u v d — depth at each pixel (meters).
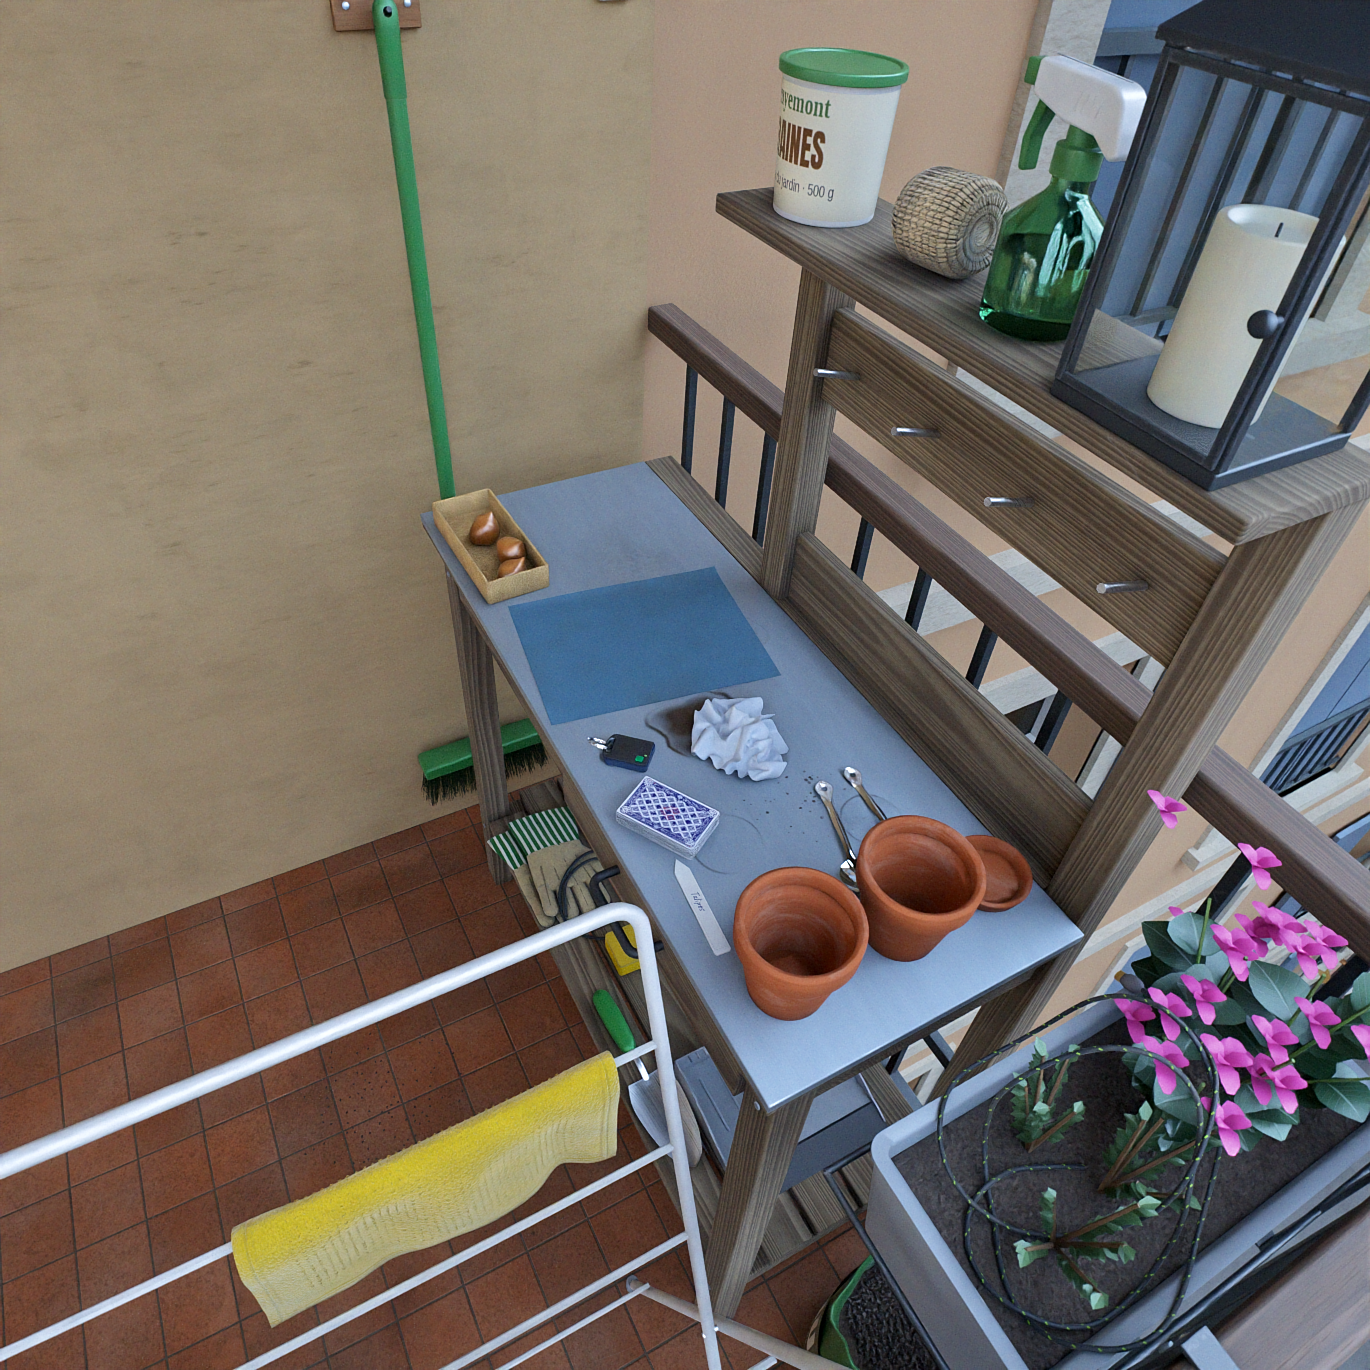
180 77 1.025
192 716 1.557
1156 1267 0.612
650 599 1.220
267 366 1.265
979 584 1.000
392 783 1.879
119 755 1.536
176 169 1.077
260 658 1.549
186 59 1.017
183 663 1.487
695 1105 1.362
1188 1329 0.866
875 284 0.746
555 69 1.201
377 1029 1.668
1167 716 0.737
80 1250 1.393
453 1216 0.709
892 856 0.871
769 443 1.312
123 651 1.424
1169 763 0.749
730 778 1.011
